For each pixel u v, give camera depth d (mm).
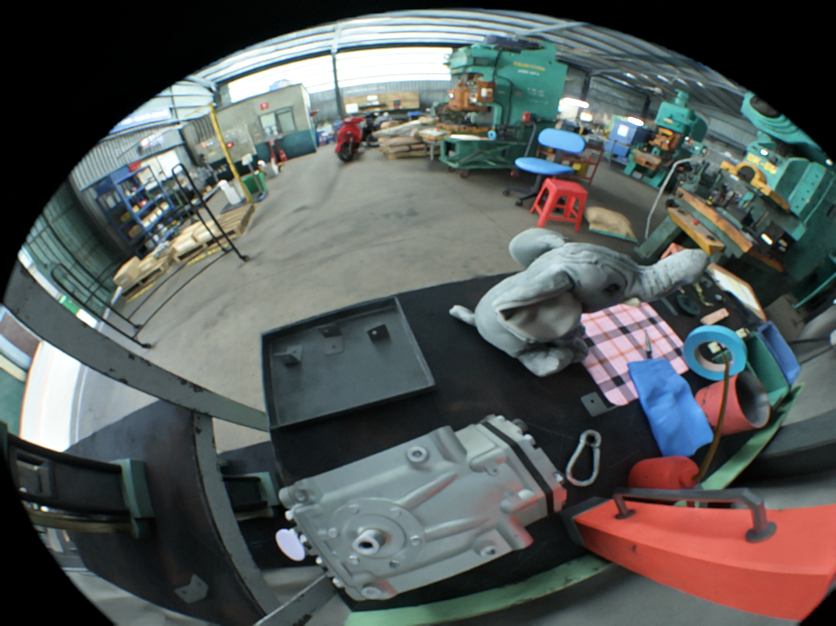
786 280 986
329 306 1442
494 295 346
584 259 228
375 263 1617
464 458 222
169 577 127
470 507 199
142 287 1686
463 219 1908
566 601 276
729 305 520
